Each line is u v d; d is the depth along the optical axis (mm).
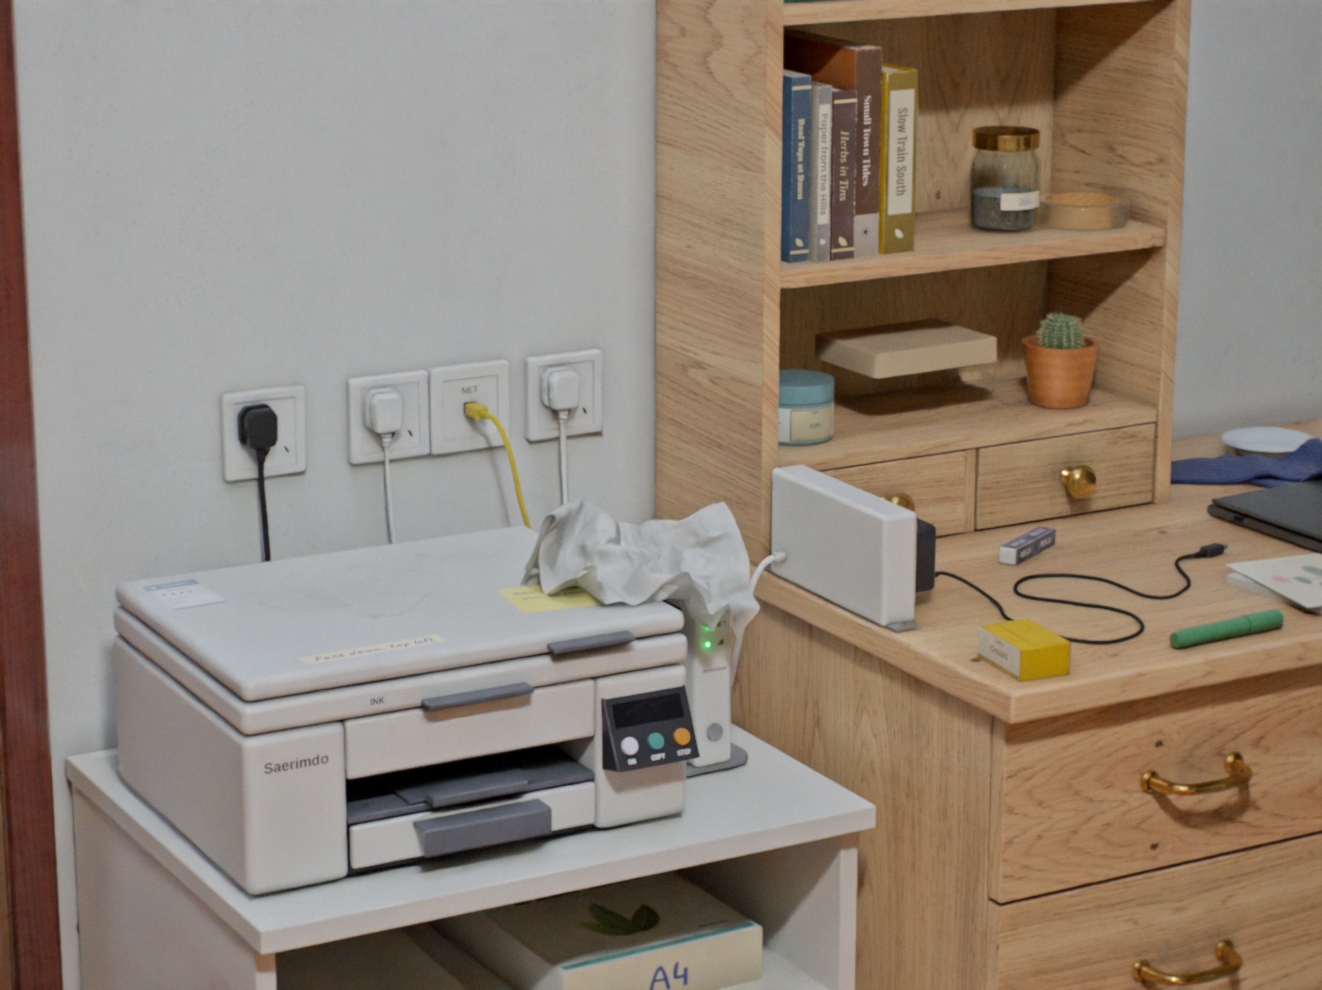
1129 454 3348
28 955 3090
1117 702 2853
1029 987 2919
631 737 2844
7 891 3079
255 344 3074
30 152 2922
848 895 2990
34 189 2932
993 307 3467
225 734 2720
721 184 3123
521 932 3017
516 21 3129
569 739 2837
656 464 3311
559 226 3204
